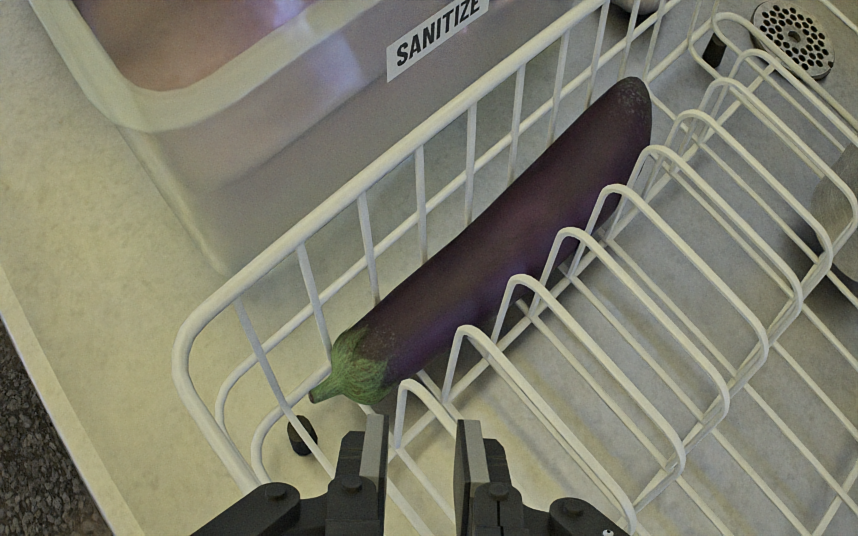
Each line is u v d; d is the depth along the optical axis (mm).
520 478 353
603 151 353
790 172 440
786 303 377
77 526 1150
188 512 337
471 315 331
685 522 346
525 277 290
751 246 415
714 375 274
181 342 241
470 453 197
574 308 393
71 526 1148
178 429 354
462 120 442
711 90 352
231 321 380
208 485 343
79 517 1156
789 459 361
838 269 412
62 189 410
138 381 363
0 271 385
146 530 331
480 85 293
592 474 331
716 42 457
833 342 365
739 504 350
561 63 333
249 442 353
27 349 366
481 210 416
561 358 380
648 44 479
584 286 372
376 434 203
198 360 370
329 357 338
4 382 1249
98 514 1162
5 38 462
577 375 377
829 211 378
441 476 351
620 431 365
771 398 375
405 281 336
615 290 398
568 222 345
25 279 384
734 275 406
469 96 290
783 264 296
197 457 348
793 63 449
